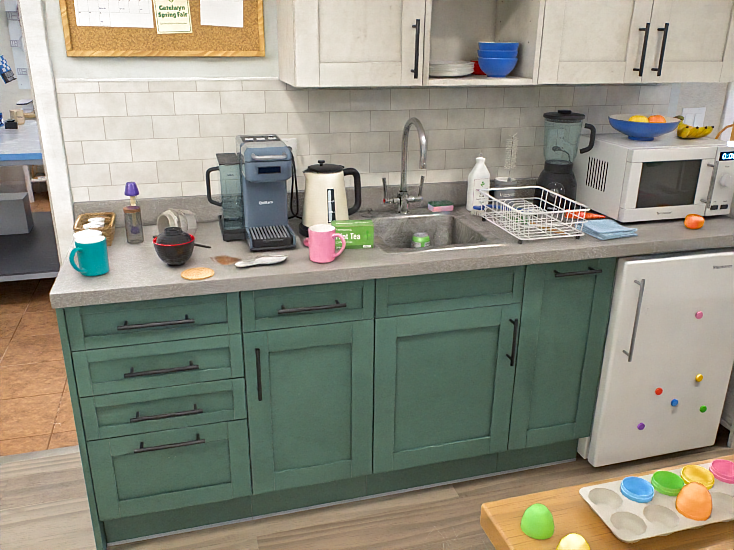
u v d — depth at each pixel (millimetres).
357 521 2224
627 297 2213
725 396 2652
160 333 1843
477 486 2401
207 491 2063
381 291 1990
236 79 2207
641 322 2268
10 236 4397
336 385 2069
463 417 2254
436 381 2171
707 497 841
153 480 2006
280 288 1896
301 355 1999
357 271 1901
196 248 2043
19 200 4383
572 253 2087
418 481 2370
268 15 2177
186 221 2069
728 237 2242
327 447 2141
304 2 1883
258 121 2277
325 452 2146
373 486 2321
